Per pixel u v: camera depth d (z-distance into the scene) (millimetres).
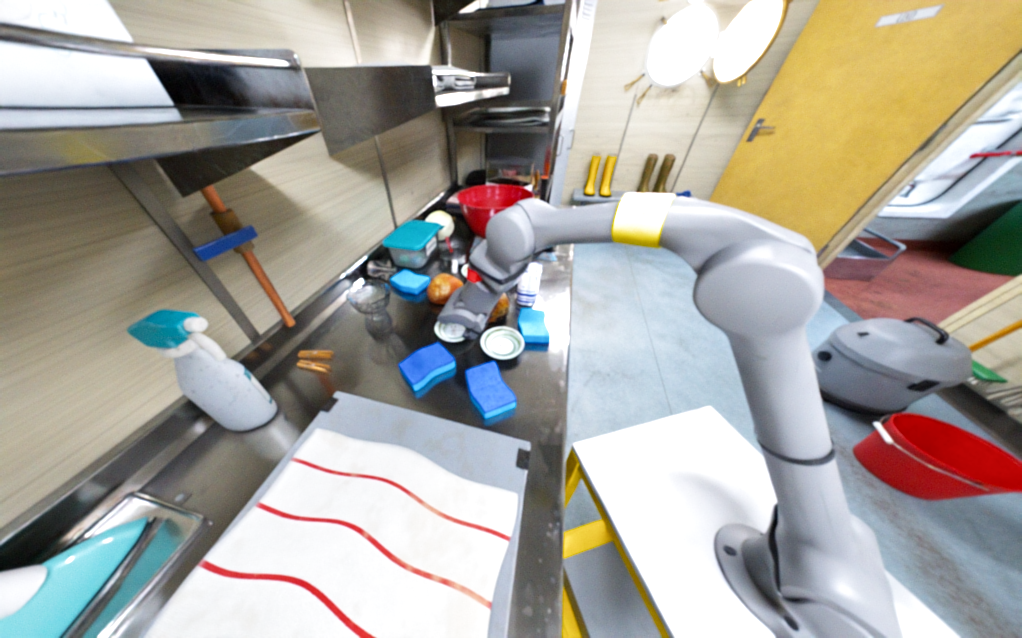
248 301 572
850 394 1437
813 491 271
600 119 2738
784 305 201
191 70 320
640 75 2486
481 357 620
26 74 227
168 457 466
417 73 544
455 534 374
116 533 366
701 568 393
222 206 467
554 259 952
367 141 829
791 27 2158
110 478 418
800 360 228
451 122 1305
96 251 383
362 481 424
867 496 1218
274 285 620
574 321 2059
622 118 2690
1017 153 2287
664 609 365
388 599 331
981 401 1469
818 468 261
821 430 251
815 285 190
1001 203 2476
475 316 517
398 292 819
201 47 451
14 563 365
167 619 330
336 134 661
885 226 2705
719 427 543
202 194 451
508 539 369
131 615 341
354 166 794
